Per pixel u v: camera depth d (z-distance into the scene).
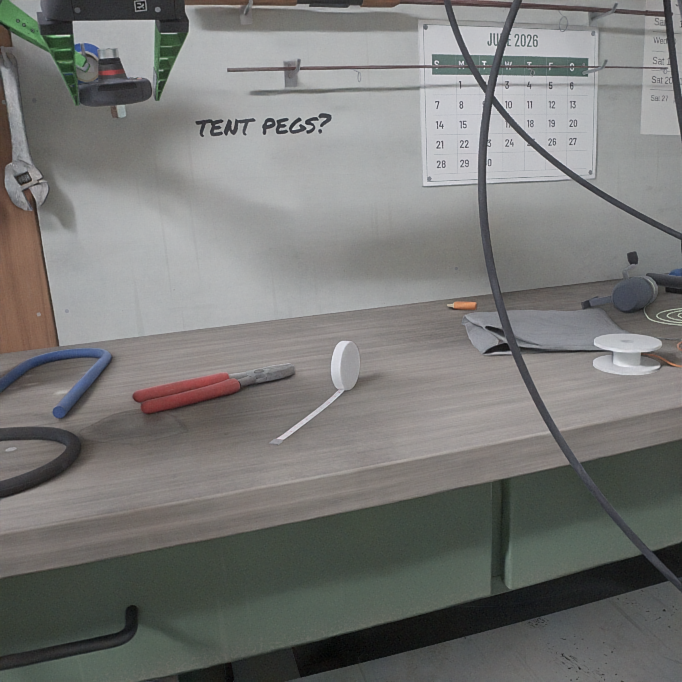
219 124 0.943
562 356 0.725
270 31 0.934
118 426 0.595
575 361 0.703
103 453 0.534
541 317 0.817
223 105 0.938
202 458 0.512
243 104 0.946
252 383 0.681
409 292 1.088
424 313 0.999
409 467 0.491
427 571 0.556
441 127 1.037
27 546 0.421
